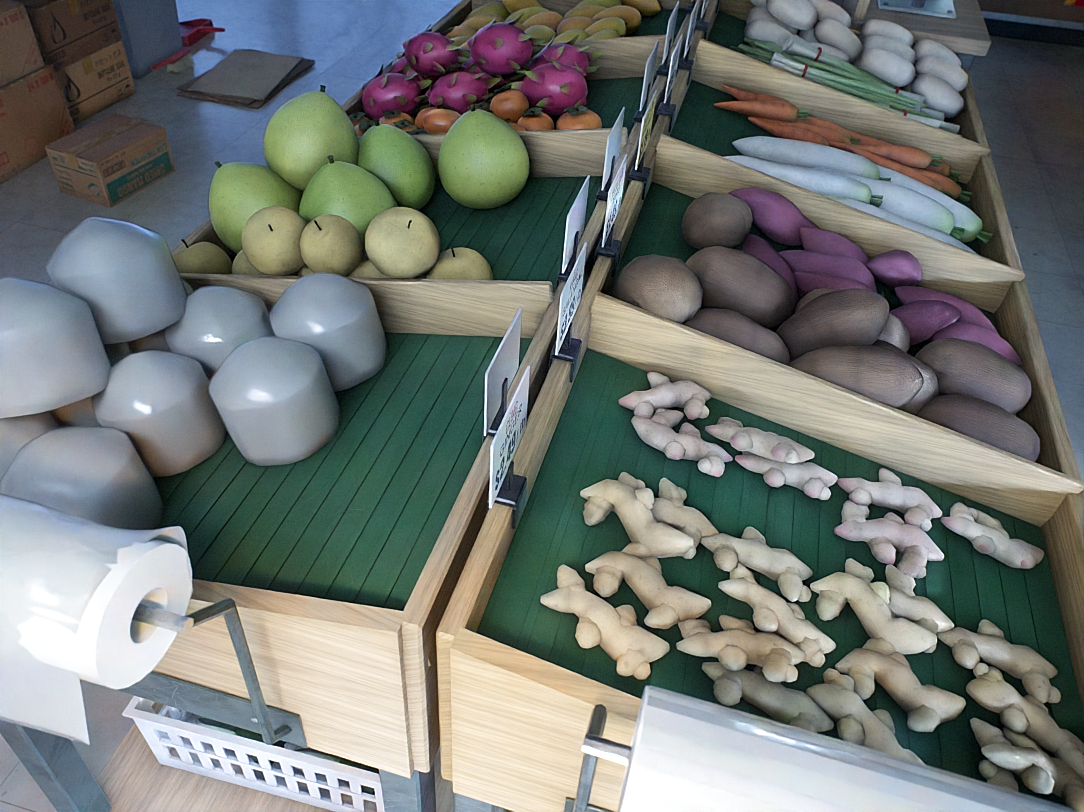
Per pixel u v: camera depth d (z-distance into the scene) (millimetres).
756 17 1962
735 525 896
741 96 1680
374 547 809
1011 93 4087
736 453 974
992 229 1479
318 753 1332
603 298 988
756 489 941
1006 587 935
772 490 945
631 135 1371
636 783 494
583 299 1019
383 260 1039
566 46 1657
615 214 1088
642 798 493
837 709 746
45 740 1117
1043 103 4011
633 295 1005
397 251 1029
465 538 754
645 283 989
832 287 1187
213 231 1309
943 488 1029
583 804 687
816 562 889
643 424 936
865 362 994
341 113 1273
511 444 743
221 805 1317
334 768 1198
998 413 1027
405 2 4593
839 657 812
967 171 1682
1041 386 1128
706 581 832
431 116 1463
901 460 1019
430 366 1032
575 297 915
